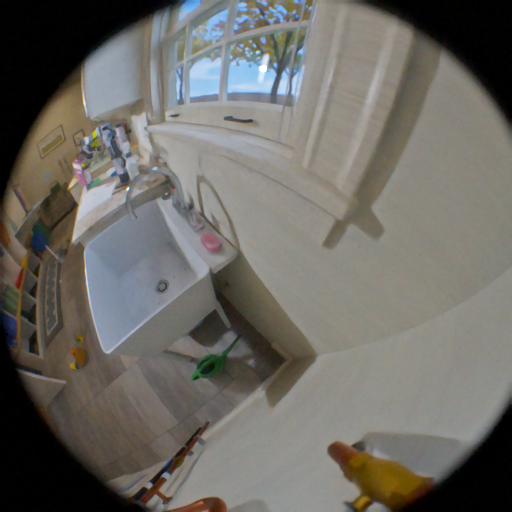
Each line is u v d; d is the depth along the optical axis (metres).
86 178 0.545
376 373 0.222
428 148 0.089
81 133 1.068
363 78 0.077
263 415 0.462
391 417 0.110
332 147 0.160
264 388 0.852
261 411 0.519
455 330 0.114
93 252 0.515
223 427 0.622
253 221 0.403
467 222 0.090
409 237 0.164
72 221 1.549
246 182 0.307
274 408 0.460
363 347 0.351
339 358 0.427
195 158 0.386
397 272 0.203
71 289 0.988
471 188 0.070
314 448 0.154
